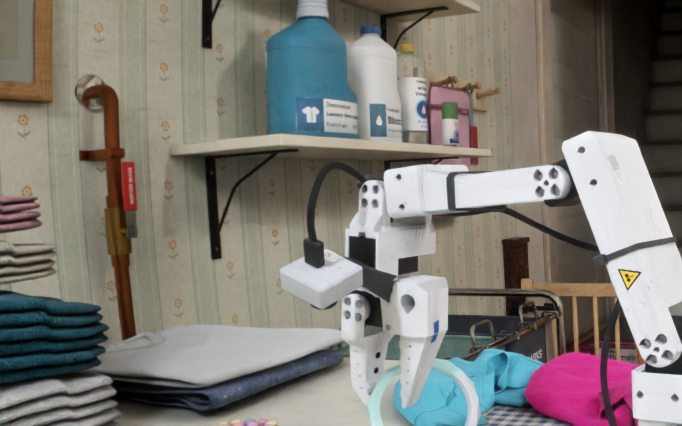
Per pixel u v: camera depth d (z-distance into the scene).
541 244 2.772
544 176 0.415
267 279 1.342
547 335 2.775
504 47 2.428
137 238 1.043
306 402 0.763
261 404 0.753
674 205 4.073
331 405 0.753
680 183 4.090
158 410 0.722
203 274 1.181
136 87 1.030
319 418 0.707
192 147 1.089
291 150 1.136
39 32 0.840
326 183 1.523
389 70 1.440
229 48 1.226
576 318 2.396
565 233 3.105
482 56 2.265
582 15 3.328
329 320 1.531
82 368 0.593
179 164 1.125
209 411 0.713
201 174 1.175
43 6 0.841
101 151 0.936
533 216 2.694
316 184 0.413
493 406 0.749
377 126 1.414
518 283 2.427
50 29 0.853
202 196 1.178
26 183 0.852
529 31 2.643
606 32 3.570
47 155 0.883
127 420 0.683
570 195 0.423
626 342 2.860
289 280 0.416
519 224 2.566
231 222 1.248
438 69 1.994
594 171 0.402
